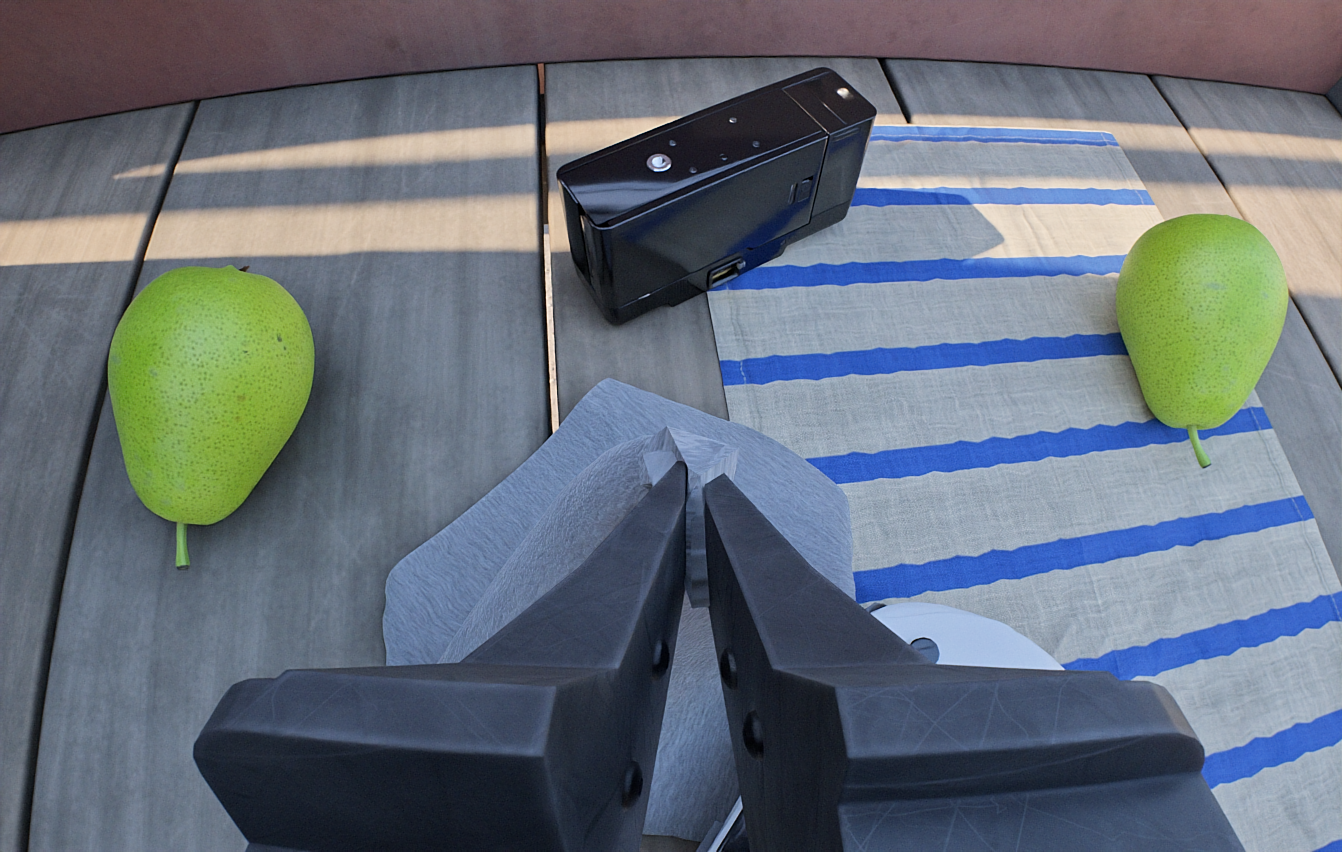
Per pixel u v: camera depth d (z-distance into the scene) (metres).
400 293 0.322
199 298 0.225
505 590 0.172
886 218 0.358
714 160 0.273
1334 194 0.408
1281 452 0.307
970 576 0.272
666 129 0.281
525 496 0.277
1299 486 0.300
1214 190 0.395
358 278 0.325
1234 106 0.442
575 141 0.373
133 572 0.253
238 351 0.227
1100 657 0.258
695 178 0.268
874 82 0.413
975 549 0.278
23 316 0.306
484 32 0.377
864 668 0.067
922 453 0.297
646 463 0.128
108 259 0.324
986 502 0.288
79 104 0.362
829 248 0.346
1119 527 0.285
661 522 0.102
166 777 0.220
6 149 0.361
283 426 0.250
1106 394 0.316
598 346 0.314
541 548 0.160
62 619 0.242
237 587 0.255
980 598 0.268
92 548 0.256
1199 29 0.410
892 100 0.406
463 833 0.051
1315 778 0.235
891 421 0.303
